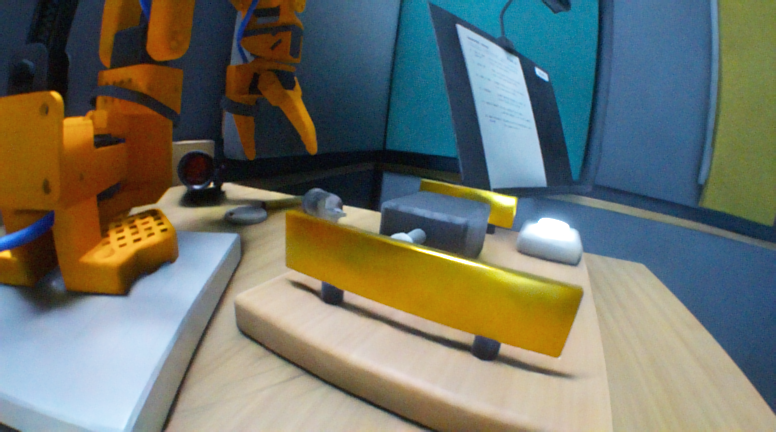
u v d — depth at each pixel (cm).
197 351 11.1
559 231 22.3
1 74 14.1
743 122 62.9
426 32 89.1
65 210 8.7
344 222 31.2
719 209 71.6
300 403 9.8
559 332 9.4
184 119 39.5
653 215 83.5
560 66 79.7
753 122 61.4
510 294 9.9
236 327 13.2
